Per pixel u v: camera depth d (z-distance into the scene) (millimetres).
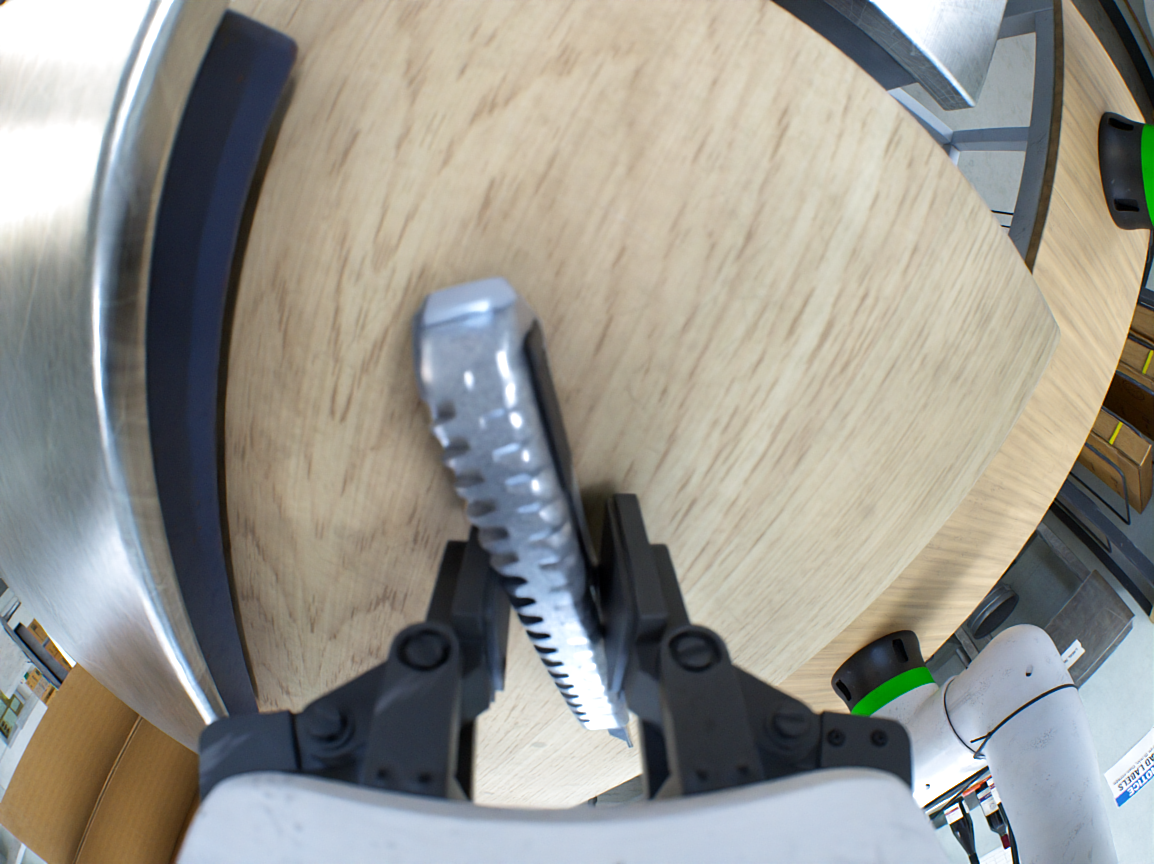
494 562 79
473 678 65
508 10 60
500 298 61
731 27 61
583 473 109
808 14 157
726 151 75
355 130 71
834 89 66
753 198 79
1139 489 487
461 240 84
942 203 75
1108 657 531
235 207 64
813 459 108
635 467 109
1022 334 89
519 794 236
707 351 95
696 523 117
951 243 79
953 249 80
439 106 70
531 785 223
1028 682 218
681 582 128
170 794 178
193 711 94
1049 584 953
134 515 53
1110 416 570
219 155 51
